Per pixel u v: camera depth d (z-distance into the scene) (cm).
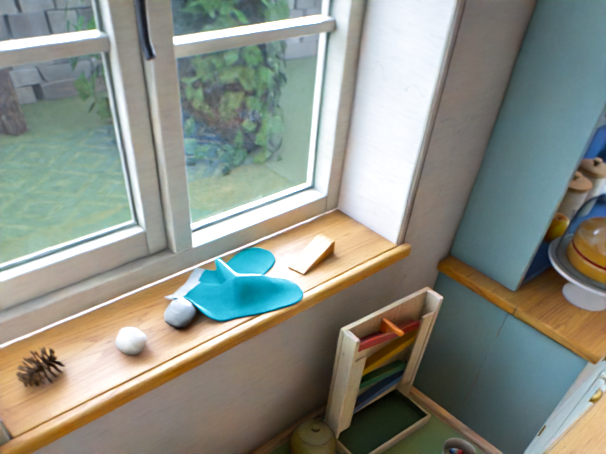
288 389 125.4
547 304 129.5
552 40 99.2
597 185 148.0
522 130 111.1
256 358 107.7
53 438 78.7
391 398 147.3
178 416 101.3
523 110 109.0
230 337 94.1
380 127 106.9
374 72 101.8
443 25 88.0
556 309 128.4
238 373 106.5
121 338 87.2
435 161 108.5
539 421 142.0
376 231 121.6
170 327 94.2
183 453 110.7
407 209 112.8
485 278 134.5
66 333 90.9
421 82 95.8
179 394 97.3
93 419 82.1
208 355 92.2
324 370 132.3
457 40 90.0
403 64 96.6
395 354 131.8
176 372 89.1
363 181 117.2
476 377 151.0
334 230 120.3
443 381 161.6
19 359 86.0
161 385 92.1
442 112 99.7
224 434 117.6
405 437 139.2
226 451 123.1
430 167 108.6
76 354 87.9
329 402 126.5
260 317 98.2
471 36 91.9
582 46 96.2
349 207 124.2
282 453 132.7
